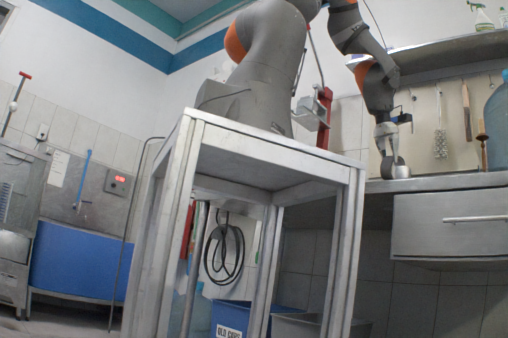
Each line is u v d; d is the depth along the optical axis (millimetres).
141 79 3024
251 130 608
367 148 1610
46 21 2338
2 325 1306
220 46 2766
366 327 1110
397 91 1568
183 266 2238
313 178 667
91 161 2612
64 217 2404
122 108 2867
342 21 1106
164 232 514
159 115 3096
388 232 1416
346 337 604
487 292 1056
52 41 2390
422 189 796
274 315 1082
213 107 740
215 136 580
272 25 789
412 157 1429
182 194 537
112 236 2709
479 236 671
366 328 1111
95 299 1989
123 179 2759
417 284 1262
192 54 3046
